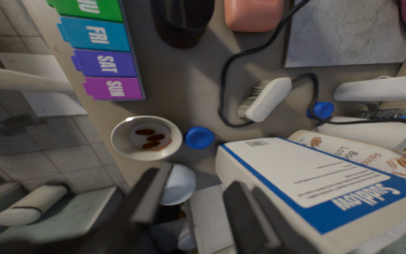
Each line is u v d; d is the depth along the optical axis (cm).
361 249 10.0
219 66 14.5
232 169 14.1
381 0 16.3
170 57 12.8
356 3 15.5
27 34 62.9
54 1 7.8
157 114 14.8
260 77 16.6
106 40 9.2
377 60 20.6
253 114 14.7
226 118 17.7
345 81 21.5
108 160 100.8
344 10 15.4
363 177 10.1
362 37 17.8
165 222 150.2
